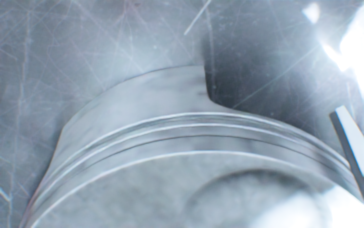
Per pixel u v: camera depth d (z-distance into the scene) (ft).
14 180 0.602
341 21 0.542
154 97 0.505
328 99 0.571
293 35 0.547
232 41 0.548
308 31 0.545
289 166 0.426
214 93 0.568
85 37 0.546
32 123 0.578
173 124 0.460
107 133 0.477
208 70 0.559
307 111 0.576
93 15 0.538
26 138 0.584
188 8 0.536
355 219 0.443
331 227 0.447
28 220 0.472
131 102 0.511
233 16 0.539
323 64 0.558
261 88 0.566
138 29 0.543
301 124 0.581
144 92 0.520
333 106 0.574
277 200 0.446
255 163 0.424
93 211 0.438
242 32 0.545
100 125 0.499
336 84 0.566
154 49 0.551
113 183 0.430
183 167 0.425
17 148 0.589
